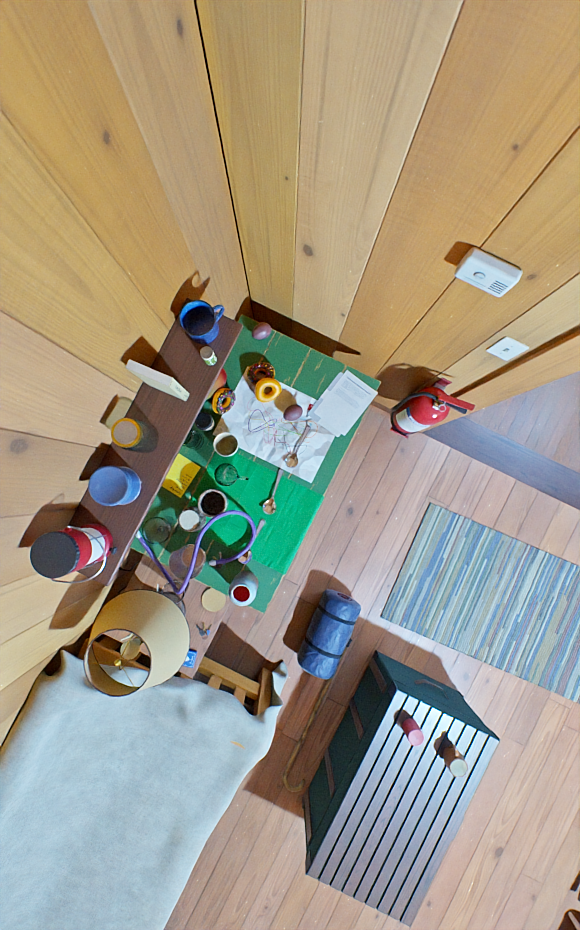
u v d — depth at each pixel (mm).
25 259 600
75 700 1506
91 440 1038
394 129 717
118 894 1754
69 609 1471
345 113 732
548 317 988
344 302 1387
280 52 682
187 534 1614
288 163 908
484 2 506
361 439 2389
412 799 1866
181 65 709
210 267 1212
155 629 1333
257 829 2318
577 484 2381
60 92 530
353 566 2366
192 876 2310
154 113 703
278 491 1619
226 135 916
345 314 1467
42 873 1728
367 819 1863
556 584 2357
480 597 2354
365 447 2388
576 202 689
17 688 1364
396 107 679
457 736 1875
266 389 1632
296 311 1640
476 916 2304
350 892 1852
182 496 1619
